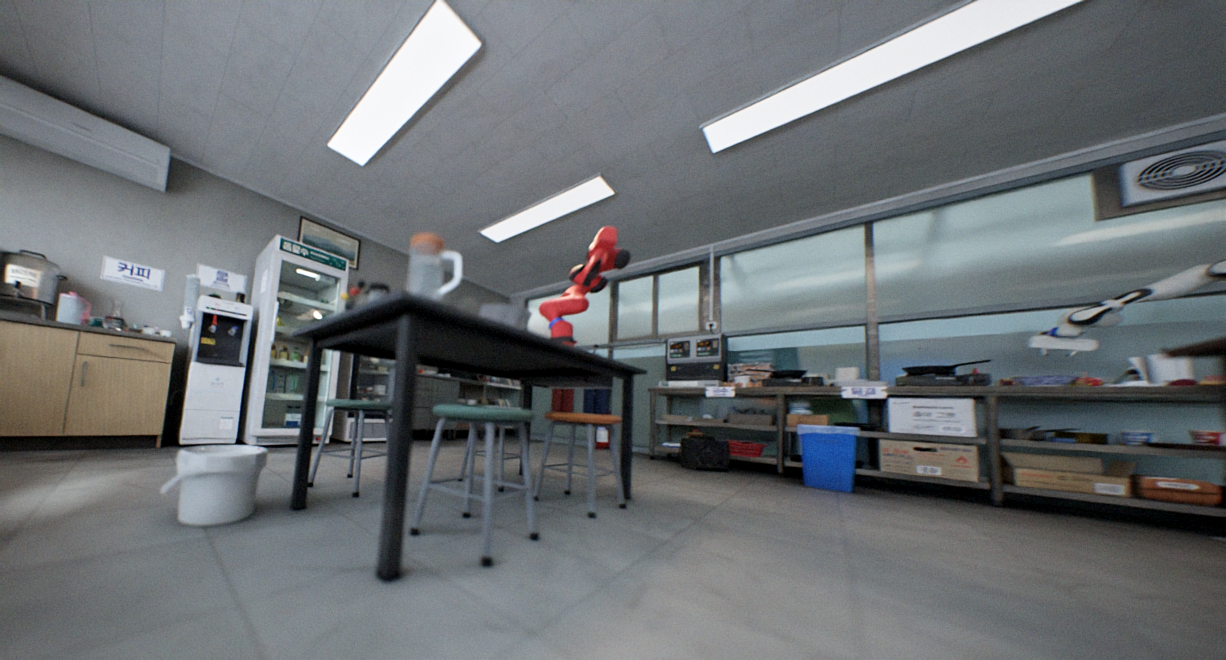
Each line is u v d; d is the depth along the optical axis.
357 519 1.179
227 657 0.525
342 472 1.945
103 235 2.584
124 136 2.498
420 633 0.607
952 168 2.529
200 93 2.274
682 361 3.629
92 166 2.550
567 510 1.444
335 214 3.650
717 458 2.961
